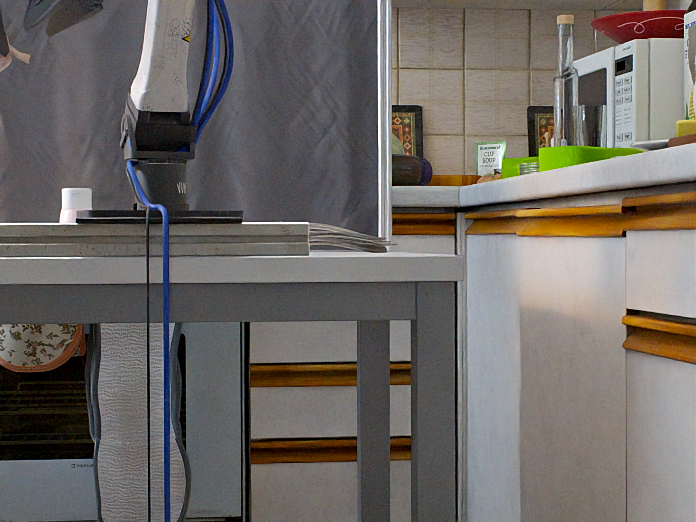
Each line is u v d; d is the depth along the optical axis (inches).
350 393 112.25
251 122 94.44
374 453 93.30
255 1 94.39
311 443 111.71
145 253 69.78
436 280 70.94
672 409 67.16
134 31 93.68
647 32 112.35
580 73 116.54
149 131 72.18
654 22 111.24
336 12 95.09
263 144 94.56
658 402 69.08
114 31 93.47
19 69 92.92
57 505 109.66
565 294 83.80
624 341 73.84
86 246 69.46
